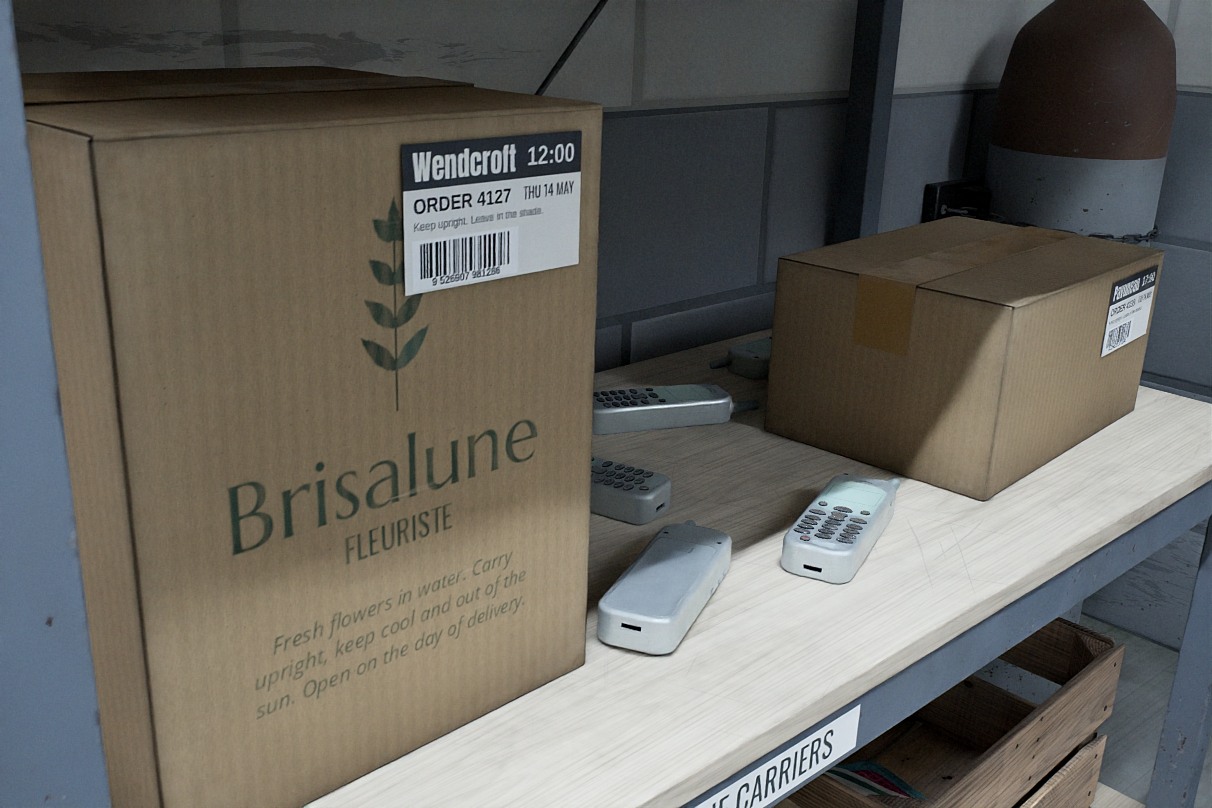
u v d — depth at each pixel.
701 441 0.981
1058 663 1.222
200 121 0.433
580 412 0.597
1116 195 1.385
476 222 0.516
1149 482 0.931
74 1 0.755
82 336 0.431
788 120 1.269
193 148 0.418
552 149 0.536
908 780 1.265
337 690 0.531
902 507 0.870
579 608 0.637
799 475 0.920
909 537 0.822
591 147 0.555
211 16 0.818
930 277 0.903
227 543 0.470
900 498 0.885
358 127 0.464
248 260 0.444
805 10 1.242
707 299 1.259
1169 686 1.695
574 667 0.647
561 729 0.598
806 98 1.283
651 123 1.132
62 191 0.416
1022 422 0.897
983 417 0.866
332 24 0.881
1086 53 1.349
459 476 0.550
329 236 0.467
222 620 0.478
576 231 0.560
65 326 0.440
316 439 0.488
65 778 0.342
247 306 0.449
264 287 0.452
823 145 1.322
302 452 0.485
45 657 0.328
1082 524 0.852
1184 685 1.161
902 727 1.355
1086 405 0.992
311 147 0.451
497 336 0.545
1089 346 0.962
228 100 0.507
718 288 1.264
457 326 0.526
